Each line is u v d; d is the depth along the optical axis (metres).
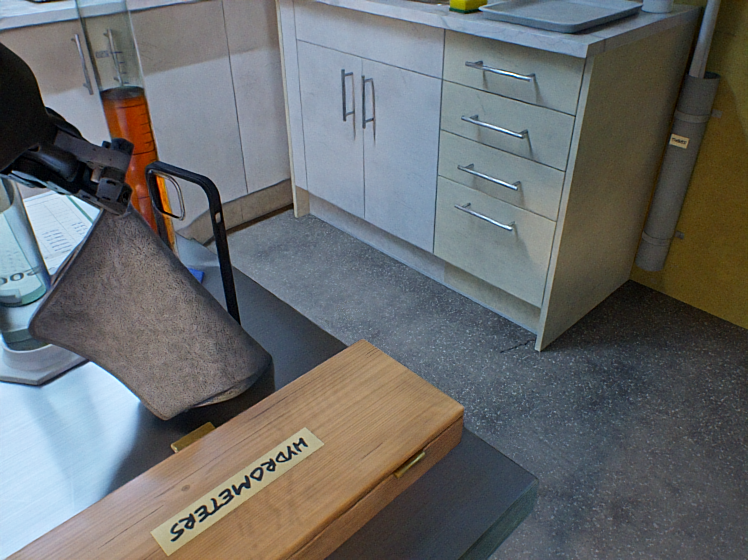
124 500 0.395
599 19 1.469
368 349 0.517
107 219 0.431
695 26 1.709
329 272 2.223
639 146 1.770
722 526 1.374
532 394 1.714
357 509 0.408
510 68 1.548
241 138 2.284
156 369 0.486
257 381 0.543
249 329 0.603
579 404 1.682
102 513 0.388
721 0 1.649
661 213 1.902
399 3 1.722
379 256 2.313
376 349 0.517
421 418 0.453
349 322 1.982
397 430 0.444
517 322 1.970
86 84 1.810
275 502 0.394
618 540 1.346
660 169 1.870
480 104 1.659
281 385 0.539
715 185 1.849
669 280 2.078
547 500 1.430
